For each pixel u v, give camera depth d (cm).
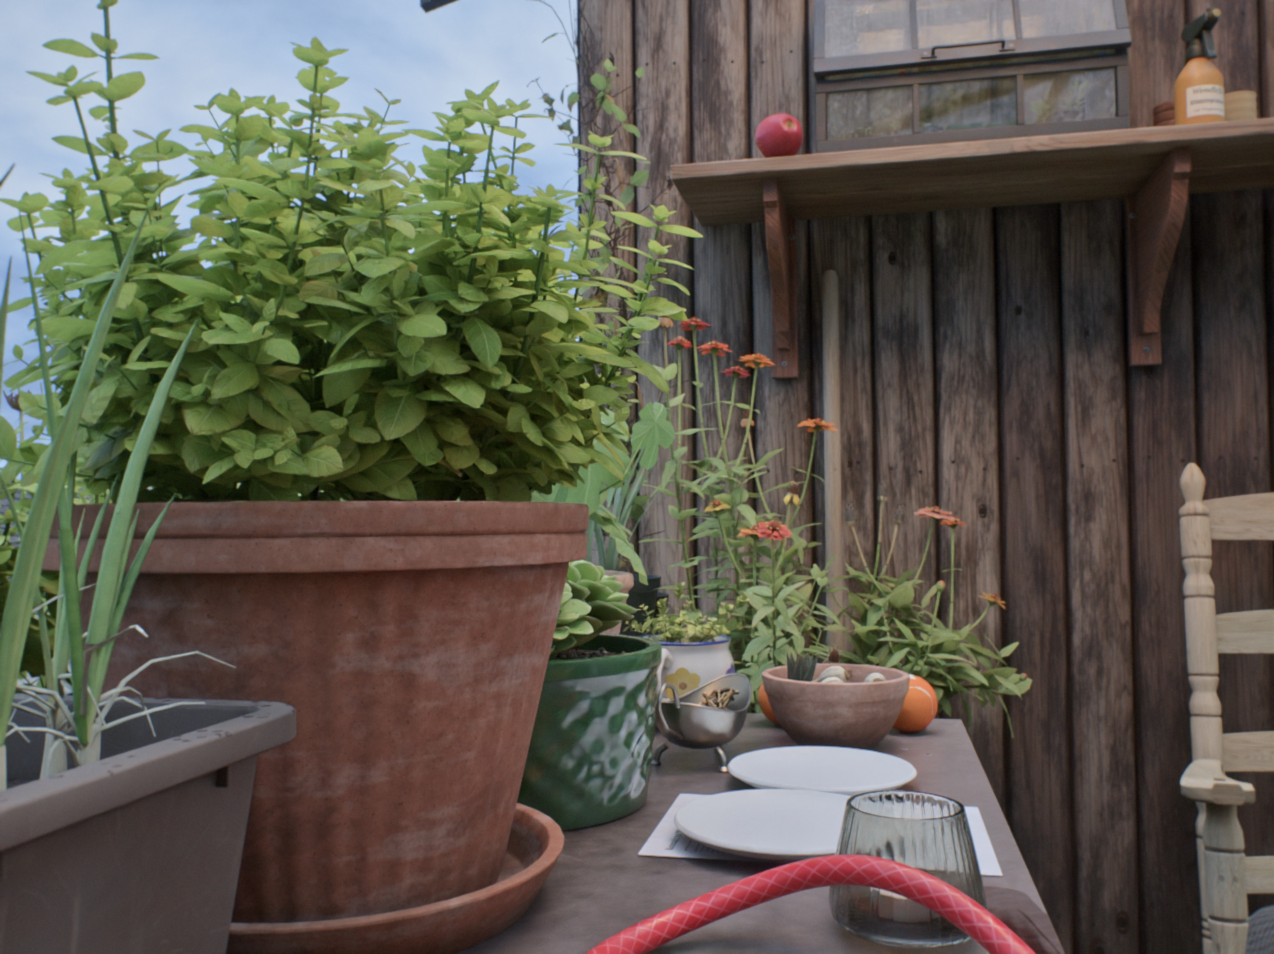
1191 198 191.3
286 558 54.9
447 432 60.4
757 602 142.0
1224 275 188.1
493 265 58.1
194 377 56.2
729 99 207.7
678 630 128.3
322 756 58.3
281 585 56.1
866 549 199.9
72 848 39.6
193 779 46.5
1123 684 189.8
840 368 201.5
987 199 191.4
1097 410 191.7
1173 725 187.5
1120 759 189.4
